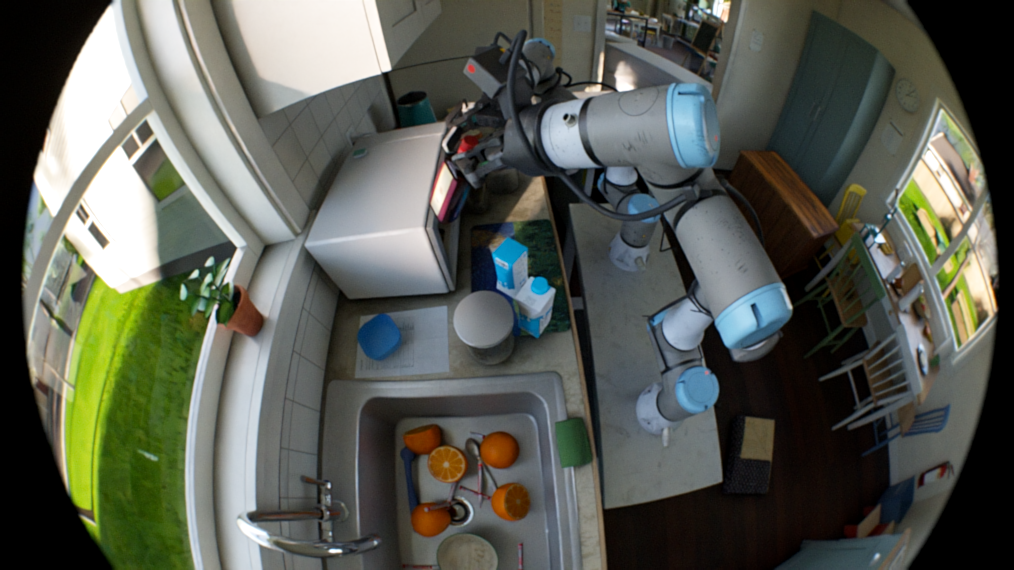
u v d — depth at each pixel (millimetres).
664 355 555
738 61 1508
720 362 1500
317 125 662
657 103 165
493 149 302
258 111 408
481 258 827
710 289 198
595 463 545
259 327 478
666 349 549
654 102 167
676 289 827
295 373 555
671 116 159
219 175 412
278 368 491
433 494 676
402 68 1075
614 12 3509
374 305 770
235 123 354
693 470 561
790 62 1342
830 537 660
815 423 1167
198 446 304
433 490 682
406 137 755
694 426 620
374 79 1013
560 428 577
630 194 766
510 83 215
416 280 702
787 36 1145
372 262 635
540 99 524
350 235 568
